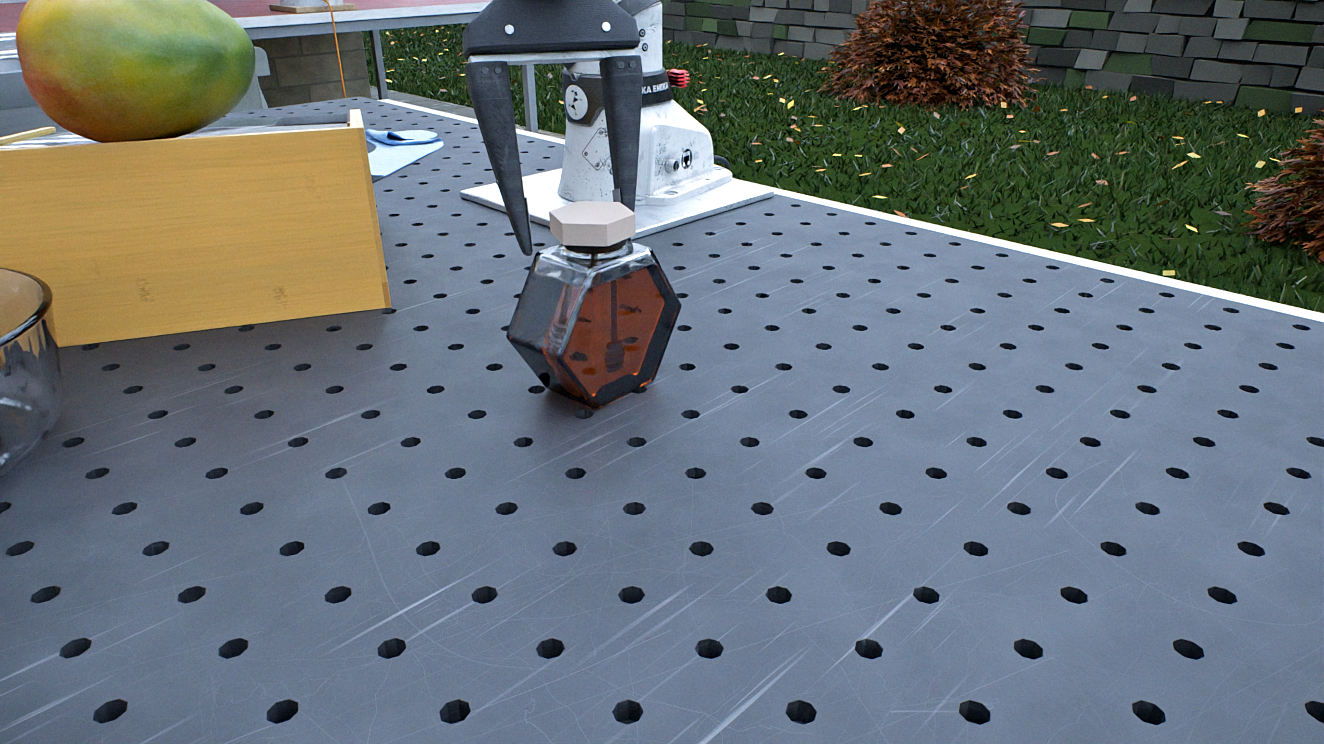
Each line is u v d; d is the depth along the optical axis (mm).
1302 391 609
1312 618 408
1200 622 405
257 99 1874
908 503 491
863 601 419
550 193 1045
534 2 540
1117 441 550
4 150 614
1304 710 360
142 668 382
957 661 384
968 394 606
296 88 4221
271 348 686
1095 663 383
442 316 733
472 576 436
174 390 616
